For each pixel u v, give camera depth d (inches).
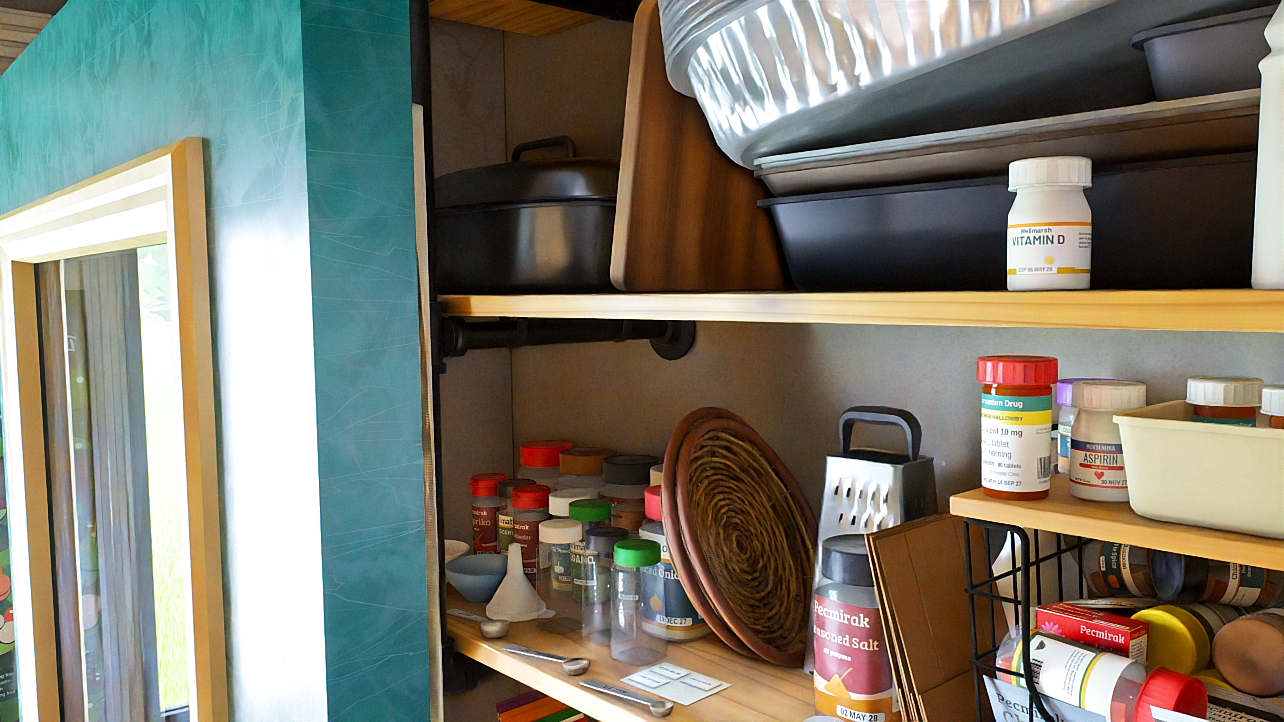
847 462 33.67
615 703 32.58
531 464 49.93
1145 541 21.73
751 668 35.39
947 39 22.25
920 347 36.67
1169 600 26.00
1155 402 30.66
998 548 34.83
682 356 45.75
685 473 34.53
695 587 33.54
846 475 33.70
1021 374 24.01
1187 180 21.21
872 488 32.97
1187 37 21.31
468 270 40.44
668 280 34.15
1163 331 30.37
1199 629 24.88
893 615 27.00
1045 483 24.50
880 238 27.05
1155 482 21.89
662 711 31.27
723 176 34.78
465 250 40.36
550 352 53.52
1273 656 23.14
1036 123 23.04
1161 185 21.61
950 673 27.65
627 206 32.43
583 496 44.20
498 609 41.00
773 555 38.83
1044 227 21.12
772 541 39.26
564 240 37.39
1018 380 24.05
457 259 40.89
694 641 38.17
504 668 37.11
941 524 29.23
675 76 29.62
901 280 26.93
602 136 49.29
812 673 34.62
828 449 40.08
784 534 42.06
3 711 43.96
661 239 33.54
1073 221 21.05
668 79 29.92
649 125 32.14
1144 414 23.32
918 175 25.88
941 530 29.16
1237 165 20.47
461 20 48.28
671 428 46.84
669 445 35.46
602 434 50.66
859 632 29.33
